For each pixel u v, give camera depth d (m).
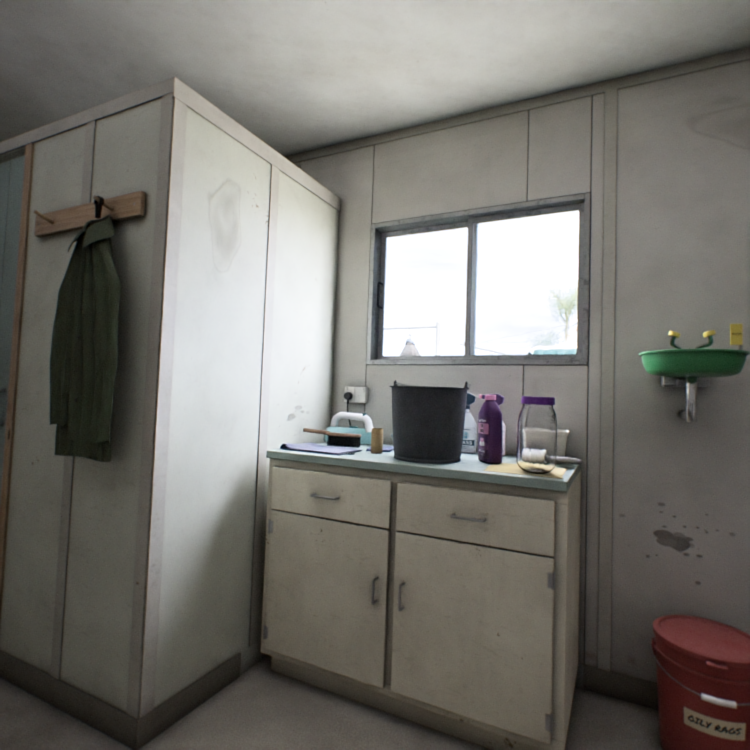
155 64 1.945
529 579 1.424
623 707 1.751
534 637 1.408
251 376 1.907
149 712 1.500
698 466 1.736
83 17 1.710
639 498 1.813
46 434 1.769
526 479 1.444
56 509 1.716
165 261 1.536
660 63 1.838
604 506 1.859
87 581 1.617
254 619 1.930
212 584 1.734
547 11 1.612
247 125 2.368
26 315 1.873
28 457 1.812
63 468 1.711
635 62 1.837
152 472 1.507
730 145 1.749
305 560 1.777
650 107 1.873
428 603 1.557
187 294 1.621
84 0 1.634
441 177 2.248
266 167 1.975
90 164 1.736
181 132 1.586
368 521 1.671
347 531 1.706
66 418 1.556
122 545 1.549
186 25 1.730
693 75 1.814
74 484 1.678
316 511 1.768
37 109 2.294
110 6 1.656
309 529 1.777
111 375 1.469
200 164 1.665
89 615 1.602
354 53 1.842
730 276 1.726
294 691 1.776
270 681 1.833
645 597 1.786
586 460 1.904
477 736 1.537
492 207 2.127
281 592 1.817
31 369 1.837
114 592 1.553
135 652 1.487
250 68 1.949
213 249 1.722
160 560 1.530
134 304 1.591
